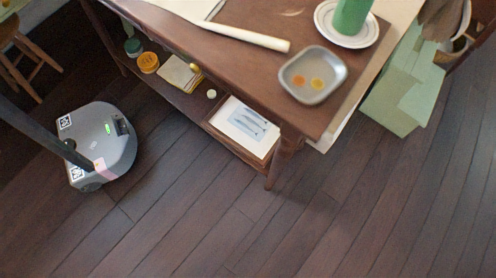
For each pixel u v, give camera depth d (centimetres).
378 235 106.1
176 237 107.4
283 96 50.0
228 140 106.4
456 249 99.5
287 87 48.9
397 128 126.4
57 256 100.1
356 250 103.4
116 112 119.9
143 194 116.5
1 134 129.1
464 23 57.4
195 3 61.7
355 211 112.0
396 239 104.6
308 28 58.5
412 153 124.7
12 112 61.4
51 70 151.0
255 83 51.5
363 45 53.7
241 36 55.4
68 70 150.9
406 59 101.9
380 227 107.8
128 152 115.2
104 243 104.7
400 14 57.3
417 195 114.0
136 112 137.2
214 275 99.7
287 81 51.2
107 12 174.8
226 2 62.6
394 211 111.0
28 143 127.1
